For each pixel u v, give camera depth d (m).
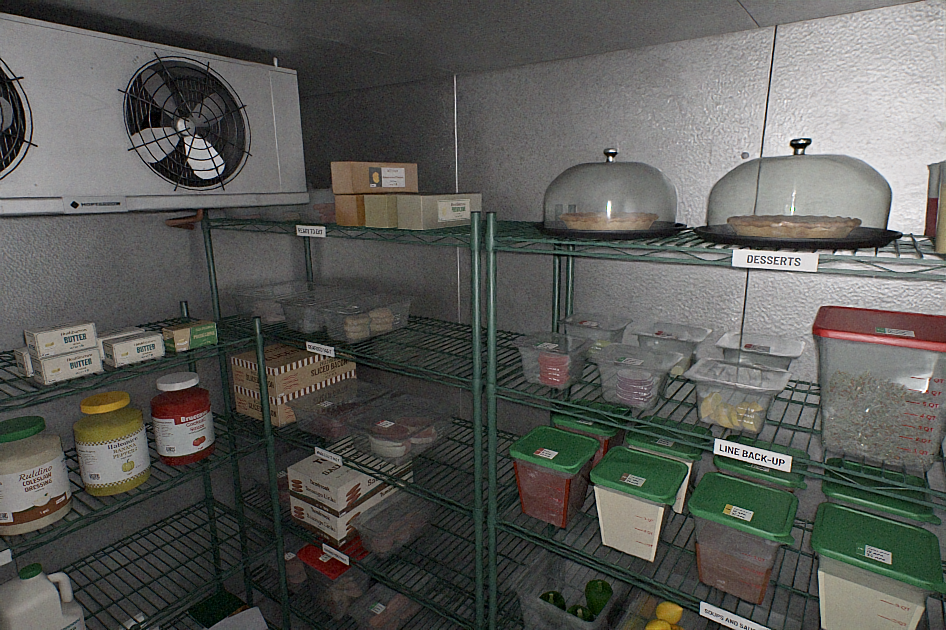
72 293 1.750
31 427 1.343
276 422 2.030
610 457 1.387
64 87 1.150
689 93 1.435
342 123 2.167
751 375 1.333
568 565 1.954
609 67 1.538
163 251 1.953
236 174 1.470
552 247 1.746
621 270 1.631
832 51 1.254
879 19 1.199
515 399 1.357
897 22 1.184
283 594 1.981
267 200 1.547
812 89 1.287
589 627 1.493
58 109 1.146
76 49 1.159
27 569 1.423
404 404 2.217
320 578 2.601
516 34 1.334
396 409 2.177
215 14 1.166
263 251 2.271
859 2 1.149
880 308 1.294
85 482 1.496
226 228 1.931
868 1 1.145
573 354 1.777
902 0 1.146
